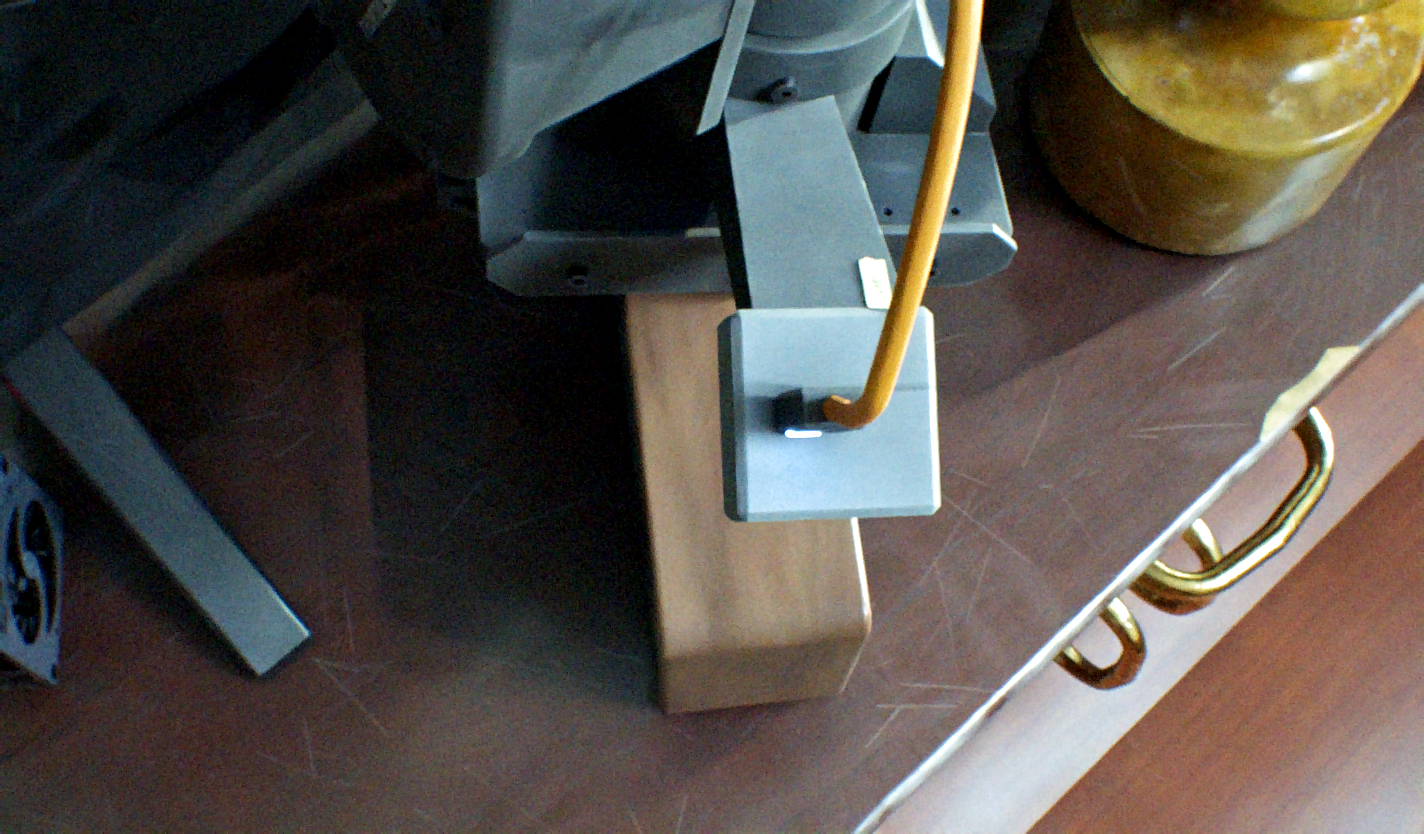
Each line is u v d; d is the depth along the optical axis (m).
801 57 0.329
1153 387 0.463
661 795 0.423
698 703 0.415
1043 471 0.454
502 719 0.428
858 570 0.369
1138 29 0.428
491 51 0.258
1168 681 1.068
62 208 0.374
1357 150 0.438
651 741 0.427
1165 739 1.056
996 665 0.436
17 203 0.361
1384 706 1.067
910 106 0.378
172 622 0.434
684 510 0.373
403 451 0.451
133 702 0.427
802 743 0.428
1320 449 0.667
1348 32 0.426
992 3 0.502
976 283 0.472
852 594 0.368
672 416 0.380
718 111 0.319
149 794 0.419
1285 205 0.450
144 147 0.378
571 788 0.423
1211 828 1.039
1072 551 0.447
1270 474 1.116
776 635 0.366
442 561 0.441
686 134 0.357
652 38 0.282
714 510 0.373
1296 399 0.463
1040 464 0.455
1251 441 0.459
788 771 0.426
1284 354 0.467
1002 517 0.449
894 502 0.303
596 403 0.457
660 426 0.379
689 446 0.378
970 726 0.431
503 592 0.439
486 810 0.420
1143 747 1.054
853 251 0.315
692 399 0.381
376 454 0.450
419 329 0.462
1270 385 0.464
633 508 0.447
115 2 0.338
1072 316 0.469
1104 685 0.811
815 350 0.302
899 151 0.384
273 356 0.459
